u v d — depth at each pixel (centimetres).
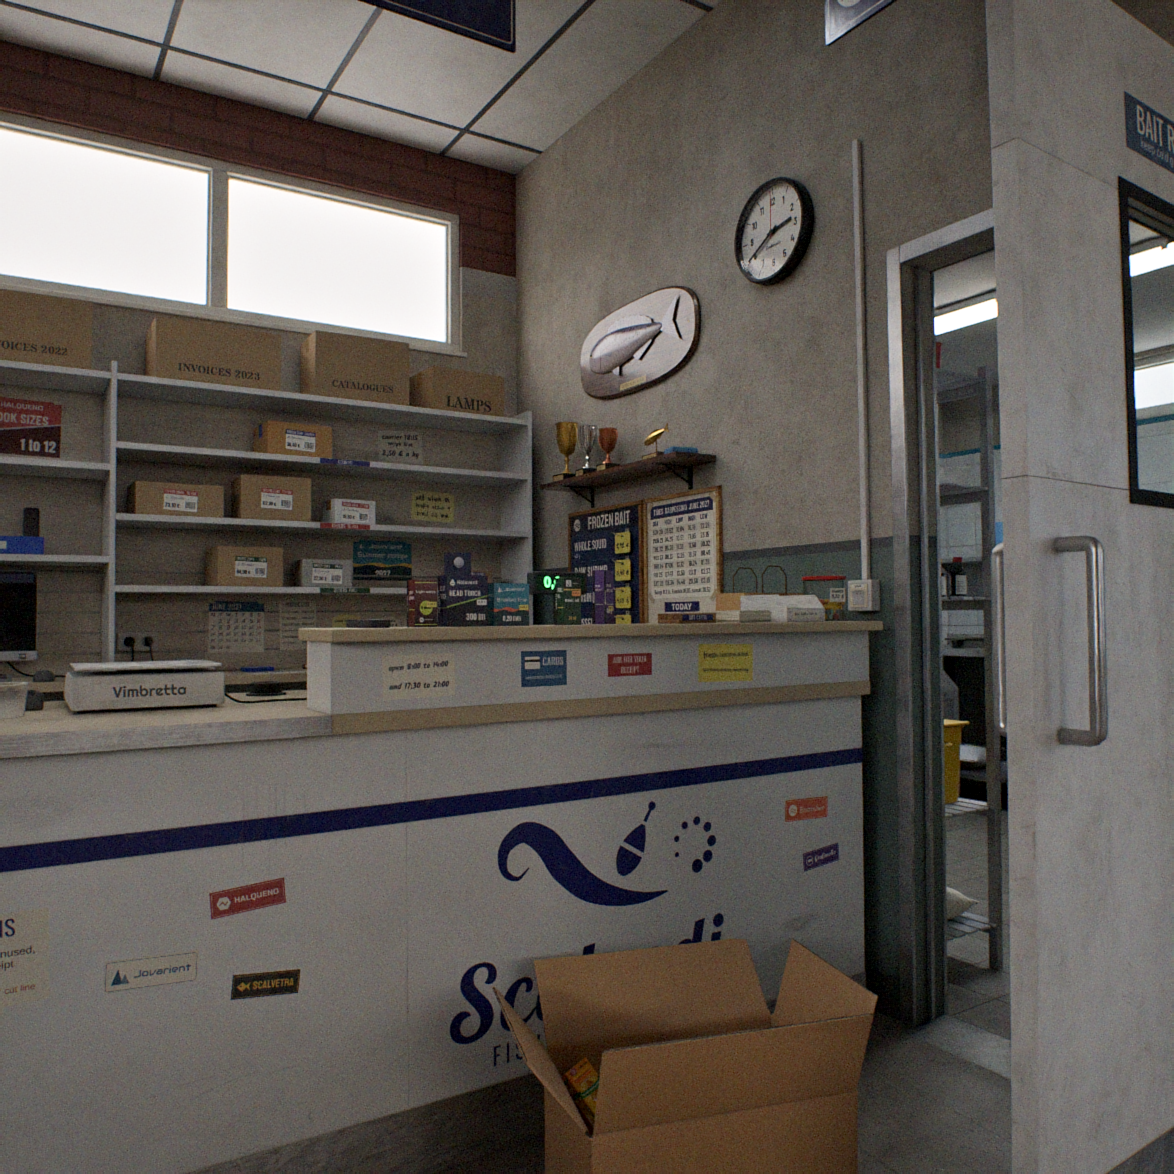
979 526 587.1
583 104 385.3
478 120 397.0
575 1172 154.7
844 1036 153.9
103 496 343.5
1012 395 126.6
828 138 277.8
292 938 171.9
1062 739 126.5
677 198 339.8
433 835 187.3
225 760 166.7
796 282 288.8
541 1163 187.8
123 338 353.4
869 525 263.8
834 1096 157.9
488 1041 192.3
